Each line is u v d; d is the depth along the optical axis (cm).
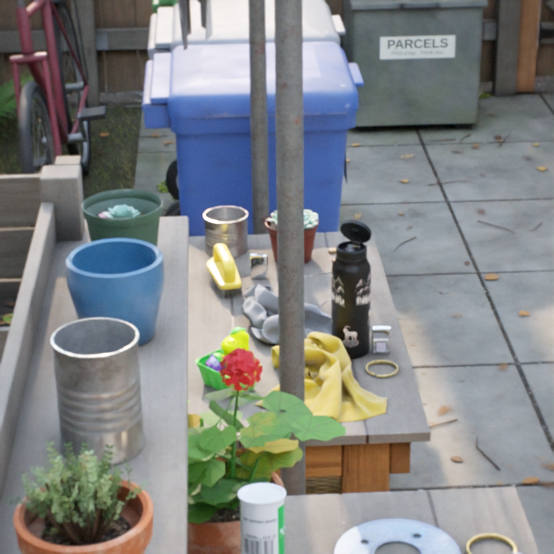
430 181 548.4
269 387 280.5
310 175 372.3
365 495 198.9
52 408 137.2
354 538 189.2
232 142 366.8
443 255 485.6
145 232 161.1
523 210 521.3
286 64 213.7
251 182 372.3
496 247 491.4
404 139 592.2
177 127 363.2
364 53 584.5
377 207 525.1
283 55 213.3
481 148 581.4
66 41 524.3
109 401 125.2
